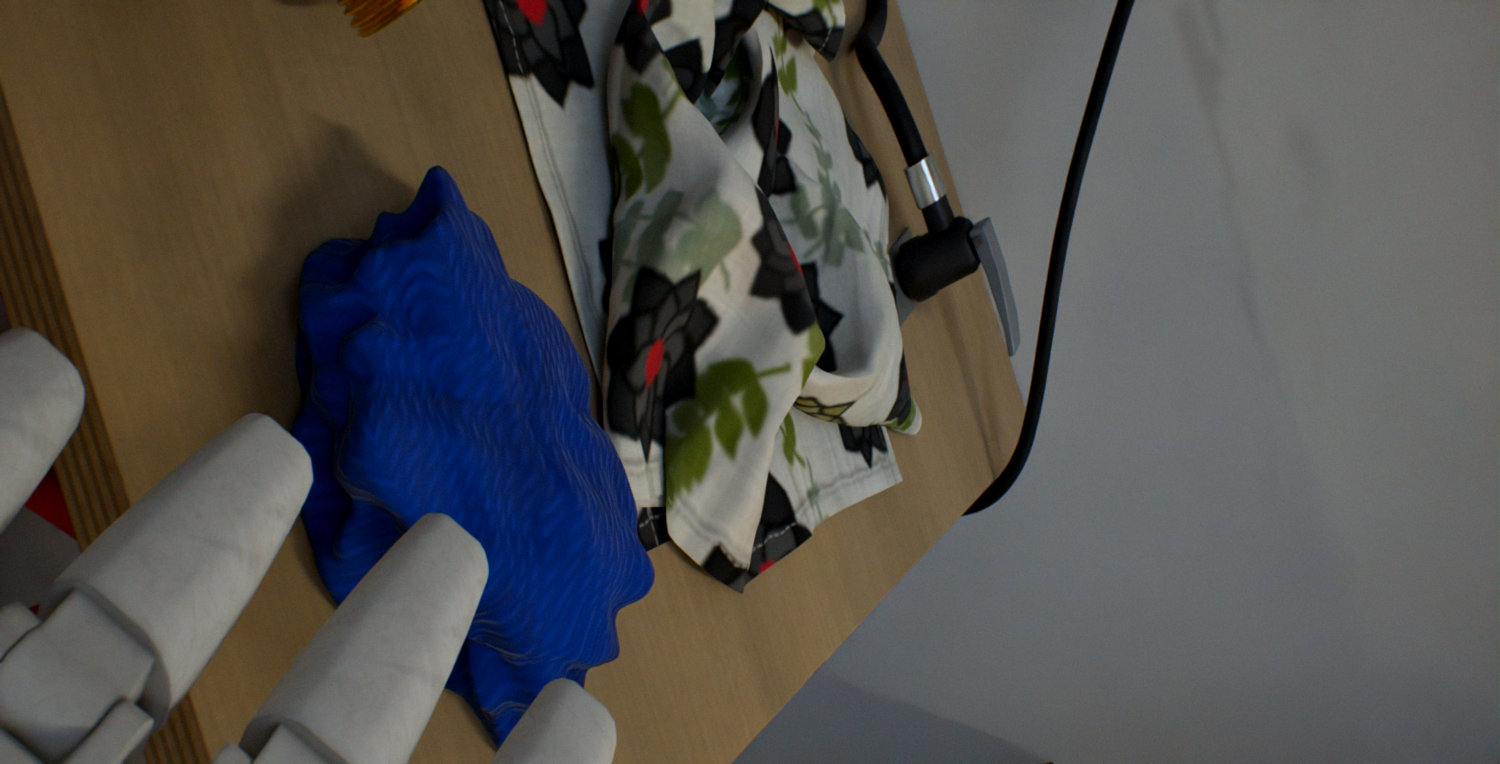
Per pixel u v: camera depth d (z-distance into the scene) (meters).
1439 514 0.580
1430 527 0.582
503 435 0.285
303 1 0.312
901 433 0.513
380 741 0.130
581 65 0.398
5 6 0.246
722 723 0.375
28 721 0.111
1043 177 0.635
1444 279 0.566
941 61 0.649
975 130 0.646
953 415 0.574
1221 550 0.623
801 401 0.432
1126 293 0.626
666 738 0.352
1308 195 0.585
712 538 0.374
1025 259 0.644
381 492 0.258
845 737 0.726
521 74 0.373
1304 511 0.605
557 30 0.392
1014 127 0.638
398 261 0.278
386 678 0.134
